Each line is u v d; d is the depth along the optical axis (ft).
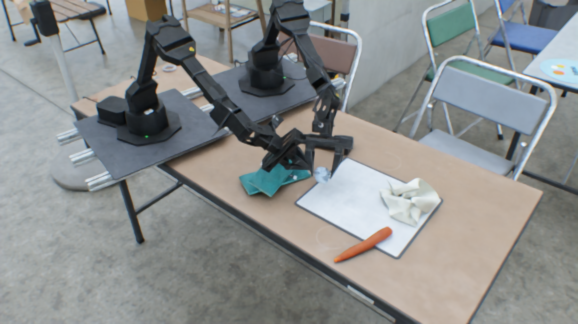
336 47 6.662
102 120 4.899
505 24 9.465
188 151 4.652
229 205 4.033
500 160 5.818
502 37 8.932
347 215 3.881
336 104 4.065
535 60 6.213
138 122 4.548
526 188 4.130
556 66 6.042
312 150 4.024
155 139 4.595
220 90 3.727
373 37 9.086
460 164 4.425
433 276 3.370
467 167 4.386
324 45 6.757
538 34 9.019
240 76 5.727
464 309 3.143
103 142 4.620
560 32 6.968
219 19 11.304
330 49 6.713
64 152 8.172
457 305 3.170
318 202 4.016
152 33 3.642
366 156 4.554
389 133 4.871
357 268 3.441
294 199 4.066
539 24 12.393
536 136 5.280
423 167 4.398
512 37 8.923
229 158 4.567
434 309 3.148
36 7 6.323
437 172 4.334
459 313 3.119
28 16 11.302
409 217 3.821
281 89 5.379
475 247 3.586
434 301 3.199
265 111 5.045
